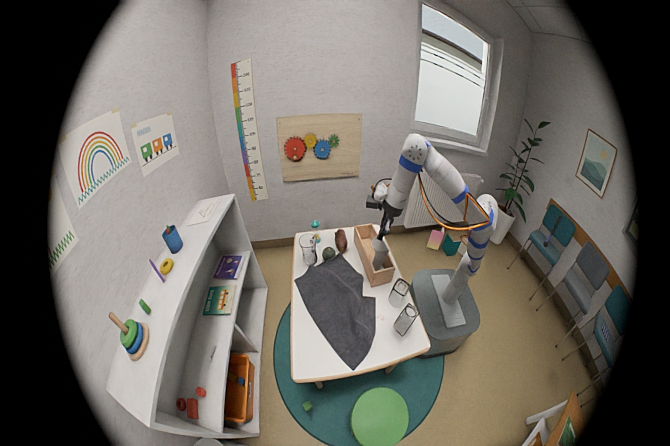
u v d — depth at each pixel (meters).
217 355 0.561
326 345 0.569
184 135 0.636
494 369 0.742
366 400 0.568
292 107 1.049
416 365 0.896
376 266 0.742
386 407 0.539
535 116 1.029
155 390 0.157
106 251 0.190
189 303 0.634
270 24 0.682
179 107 0.545
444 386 0.764
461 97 1.244
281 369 0.876
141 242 0.374
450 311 0.851
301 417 0.675
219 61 0.719
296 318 0.642
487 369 0.761
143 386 0.141
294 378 0.471
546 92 0.742
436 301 0.922
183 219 0.676
